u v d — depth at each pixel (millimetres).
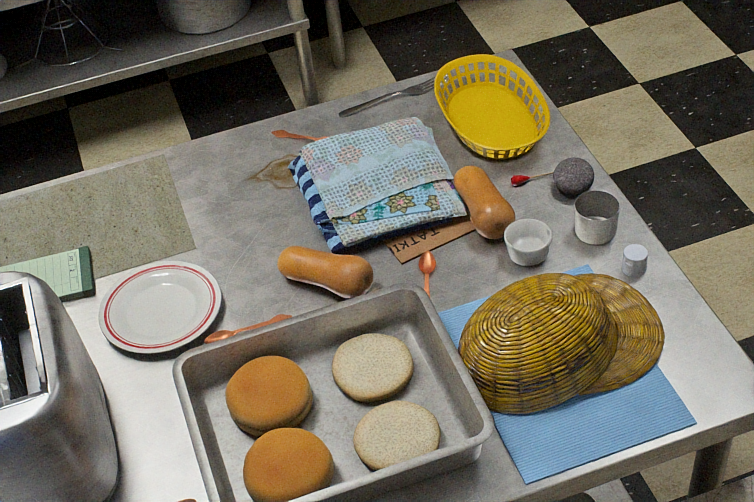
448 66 1766
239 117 3226
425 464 1263
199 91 3327
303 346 1425
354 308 1413
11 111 3337
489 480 1291
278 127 1763
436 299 1489
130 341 1462
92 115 3290
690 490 1525
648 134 3028
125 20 3082
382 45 3408
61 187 1706
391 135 1639
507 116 1731
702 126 3032
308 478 1256
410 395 1381
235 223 1621
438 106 1766
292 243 1584
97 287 1556
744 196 2836
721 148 2966
